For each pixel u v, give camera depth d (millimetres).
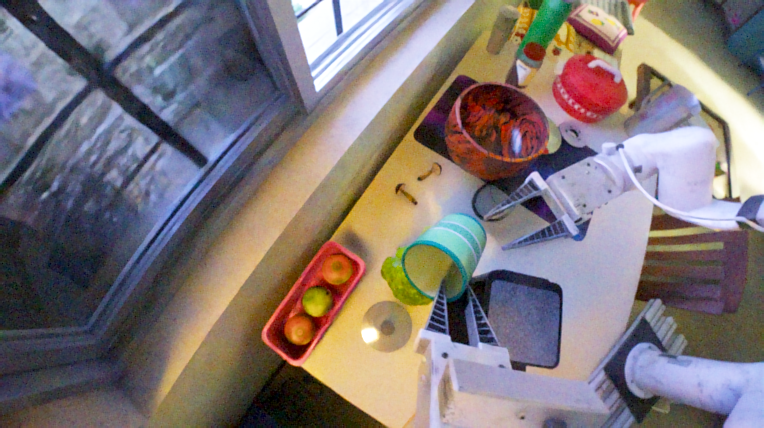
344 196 561
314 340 447
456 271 354
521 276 408
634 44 1970
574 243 568
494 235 577
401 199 608
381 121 500
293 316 480
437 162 642
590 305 517
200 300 342
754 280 1176
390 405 458
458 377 114
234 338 427
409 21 533
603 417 97
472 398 106
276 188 402
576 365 473
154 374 302
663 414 958
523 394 107
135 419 264
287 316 512
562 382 118
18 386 159
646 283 761
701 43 2119
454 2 578
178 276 332
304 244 500
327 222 555
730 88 1864
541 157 647
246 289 370
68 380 216
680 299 621
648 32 2074
